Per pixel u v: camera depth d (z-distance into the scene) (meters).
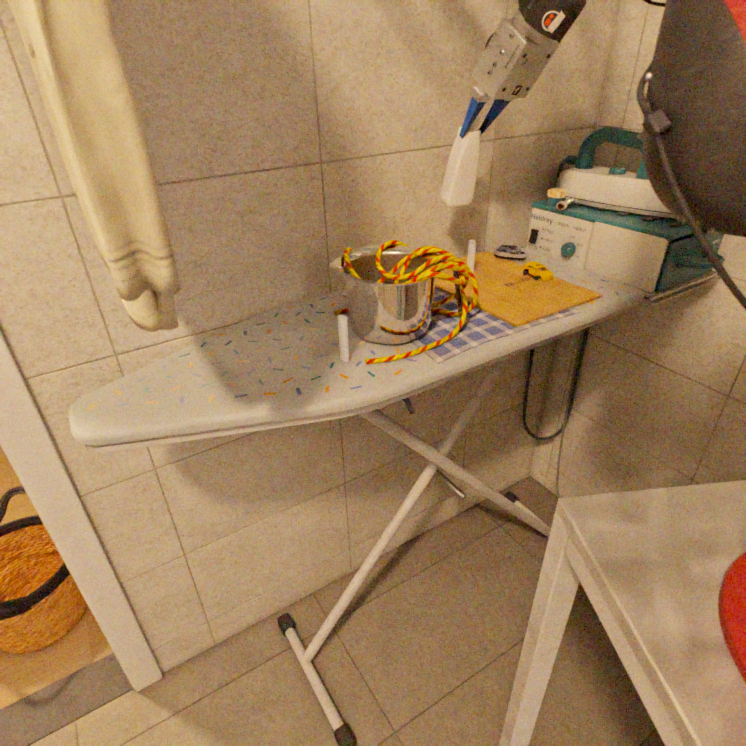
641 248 0.929
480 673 1.210
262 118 0.785
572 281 0.961
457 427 1.123
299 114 0.811
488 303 0.876
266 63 0.753
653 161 0.309
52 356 0.778
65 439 0.847
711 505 0.455
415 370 0.706
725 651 0.345
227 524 1.124
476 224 1.116
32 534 1.395
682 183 0.294
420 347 0.759
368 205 0.952
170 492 1.006
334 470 1.229
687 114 0.277
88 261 0.746
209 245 0.829
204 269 0.842
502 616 1.331
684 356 1.169
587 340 1.387
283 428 1.085
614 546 0.421
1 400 0.757
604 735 1.093
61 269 0.733
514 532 1.562
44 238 0.705
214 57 0.715
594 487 1.530
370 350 0.757
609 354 1.341
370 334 0.755
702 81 0.268
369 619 1.334
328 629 1.203
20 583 1.410
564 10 0.641
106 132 0.290
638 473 1.377
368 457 1.274
